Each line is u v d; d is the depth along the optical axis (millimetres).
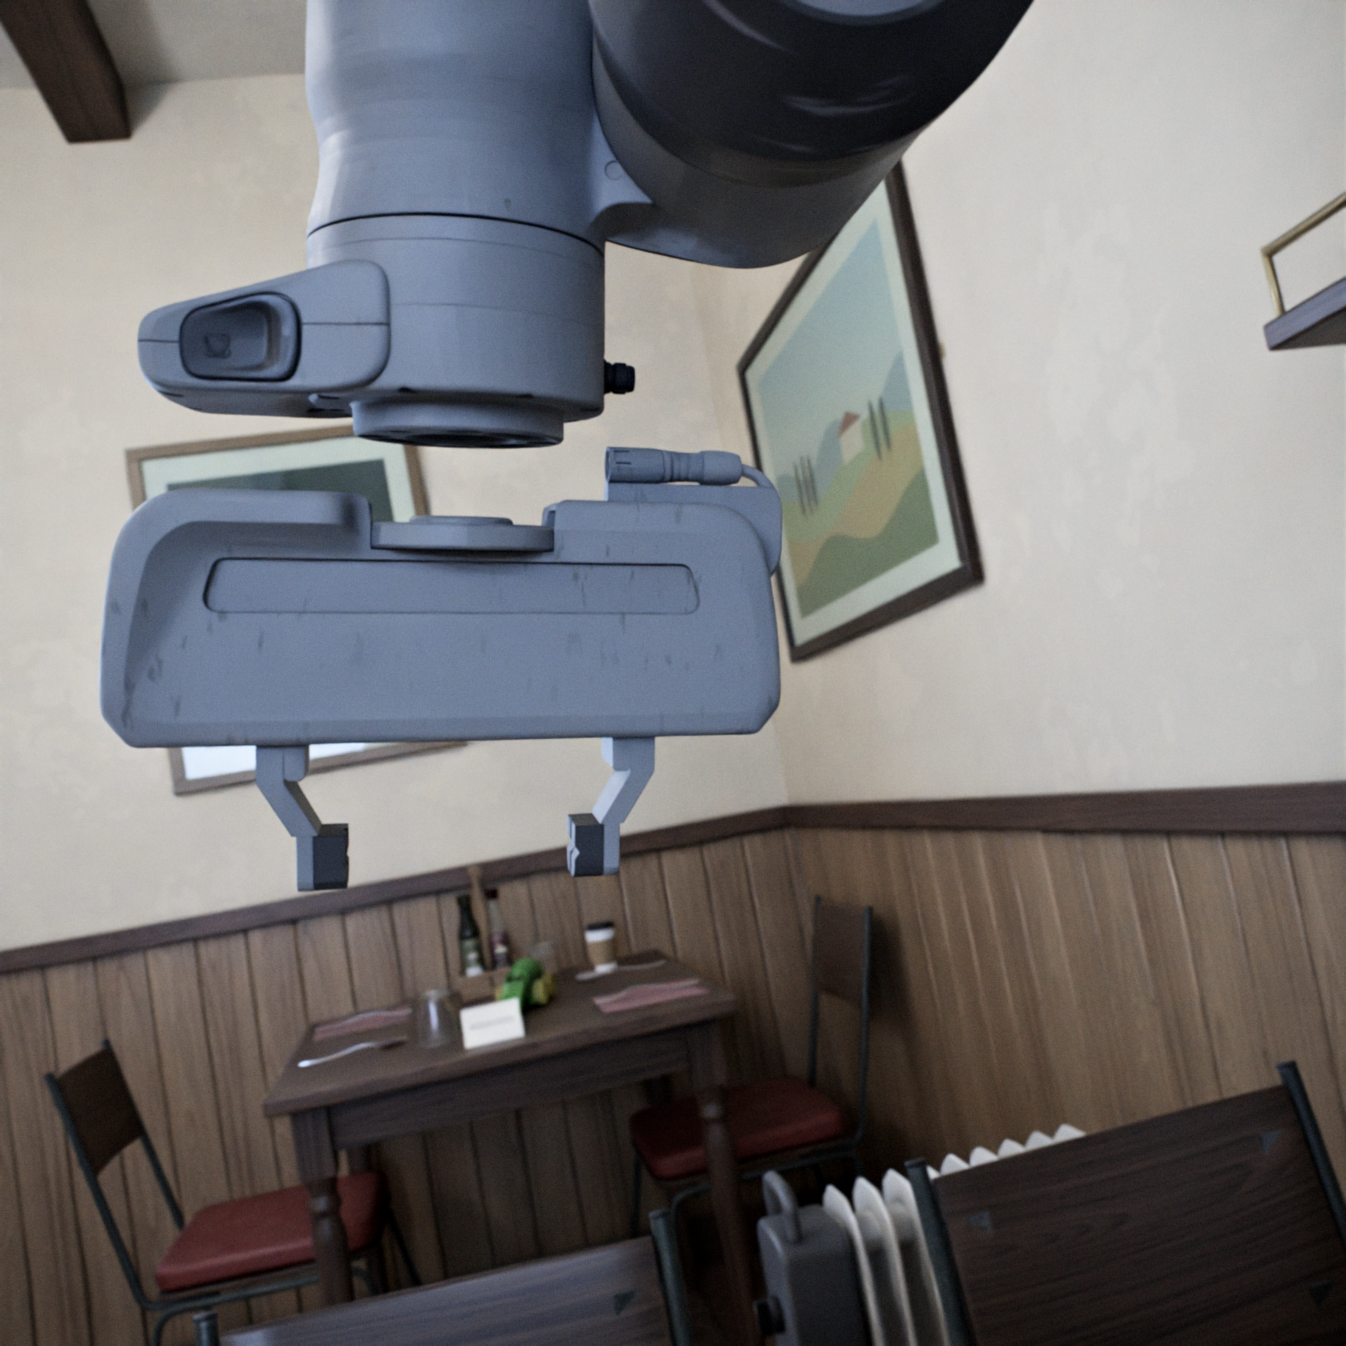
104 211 2912
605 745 394
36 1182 2619
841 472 2316
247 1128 2718
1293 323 935
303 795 377
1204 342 1280
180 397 341
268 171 3004
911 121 272
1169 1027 1543
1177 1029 1526
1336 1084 1256
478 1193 2797
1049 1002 1855
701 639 377
